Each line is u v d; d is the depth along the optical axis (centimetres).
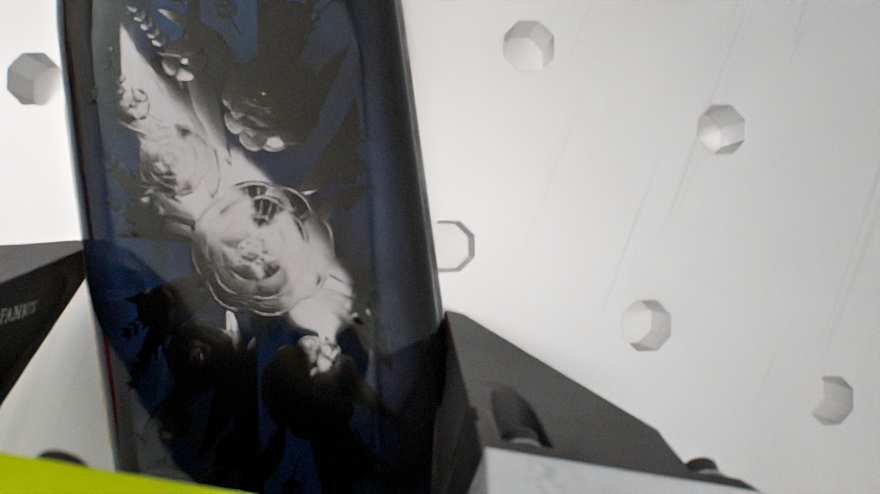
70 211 15.0
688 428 16.0
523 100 15.7
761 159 16.1
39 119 14.9
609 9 15.9
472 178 15.6
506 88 15.7
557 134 15.8
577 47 15.8
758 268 16.1
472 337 13.3
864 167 16.3
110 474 5.7
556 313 15.7
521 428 9.3
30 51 14.9
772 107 16.2
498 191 15.7
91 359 15.0
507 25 15.7
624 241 15.9
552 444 9.2
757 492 8.7
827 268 16.2
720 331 16.0
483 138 15.6
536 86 15.7
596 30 15.9
